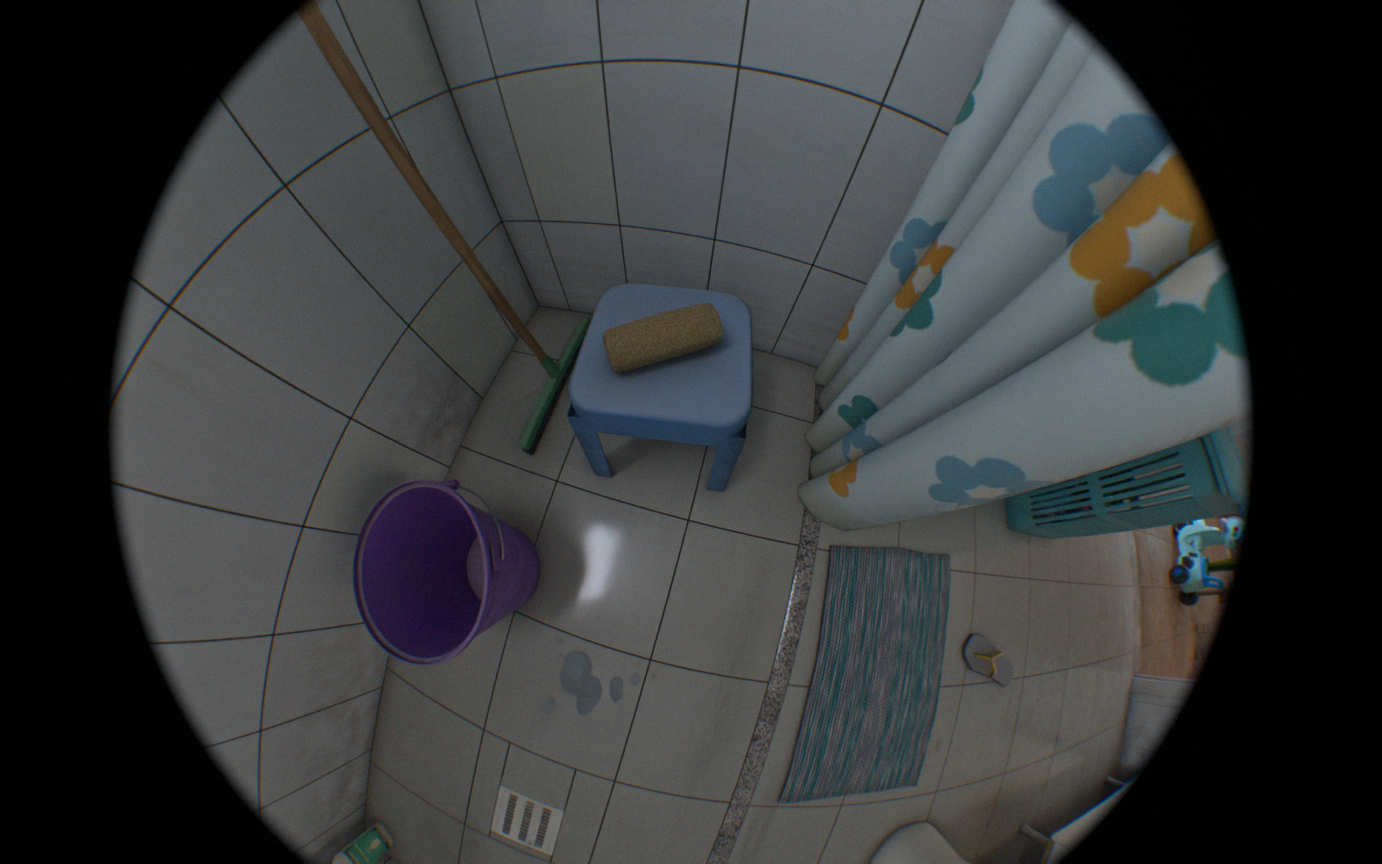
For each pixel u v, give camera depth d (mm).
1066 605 488
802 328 661
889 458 266
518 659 471
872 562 565
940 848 207
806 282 542
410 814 265
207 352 116
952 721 404
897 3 112
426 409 511
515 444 650
